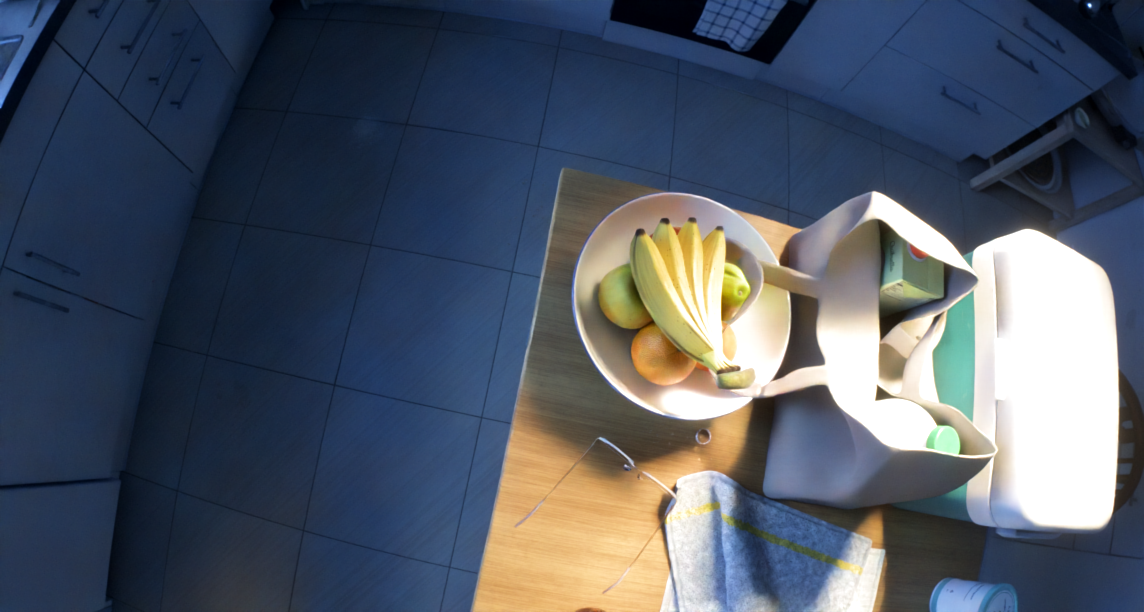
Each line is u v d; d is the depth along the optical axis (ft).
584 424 2.054
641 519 1.996
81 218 3.496
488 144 5.416
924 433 1.331
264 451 4.970
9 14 2.467
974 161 5.426
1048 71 3.210
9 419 3.086
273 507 4.889
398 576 4.788
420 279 5.204
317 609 4.740
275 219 5.325
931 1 3.294
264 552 4.824
